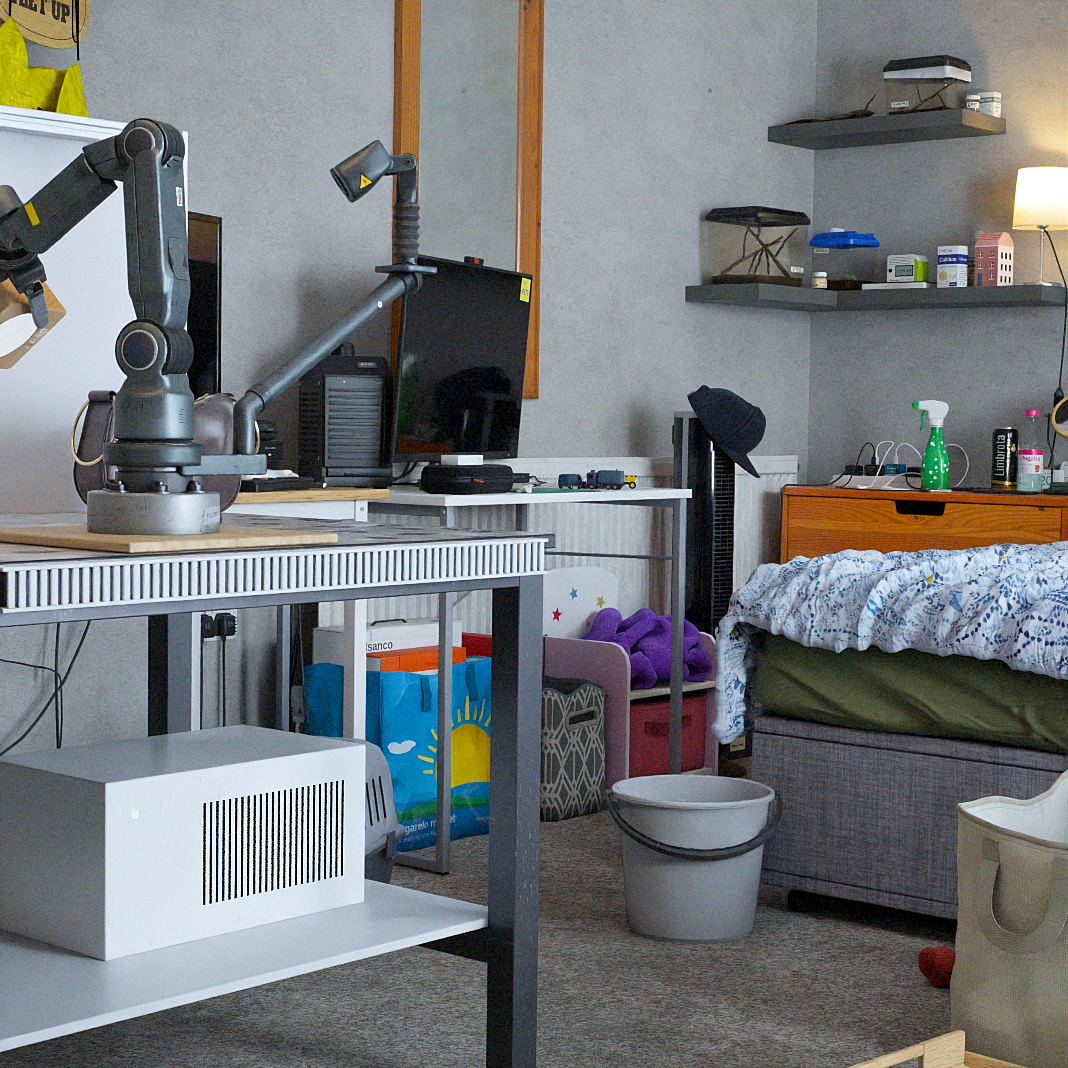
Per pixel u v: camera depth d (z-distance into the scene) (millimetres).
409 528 2719
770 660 3671
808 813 3651
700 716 4904
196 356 3913
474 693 4315
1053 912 2689
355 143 4538
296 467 4453
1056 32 5404
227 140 4263
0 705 3912
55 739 4012
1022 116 5475
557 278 5075
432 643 4400
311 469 4210
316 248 4466
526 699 2637
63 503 3002
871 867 3570
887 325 5763
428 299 4229
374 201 4590
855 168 5812
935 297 5397
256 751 2668
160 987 2329
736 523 5508
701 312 5529
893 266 5563
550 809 4507
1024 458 5283
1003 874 2768
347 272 4539
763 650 3692
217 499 2358
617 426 5281
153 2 4104
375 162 2593
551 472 4924
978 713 3414
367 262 4583
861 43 5786
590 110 5139
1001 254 5353
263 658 4408
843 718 3576
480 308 4478
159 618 3094
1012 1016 2769
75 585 2061
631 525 5175
